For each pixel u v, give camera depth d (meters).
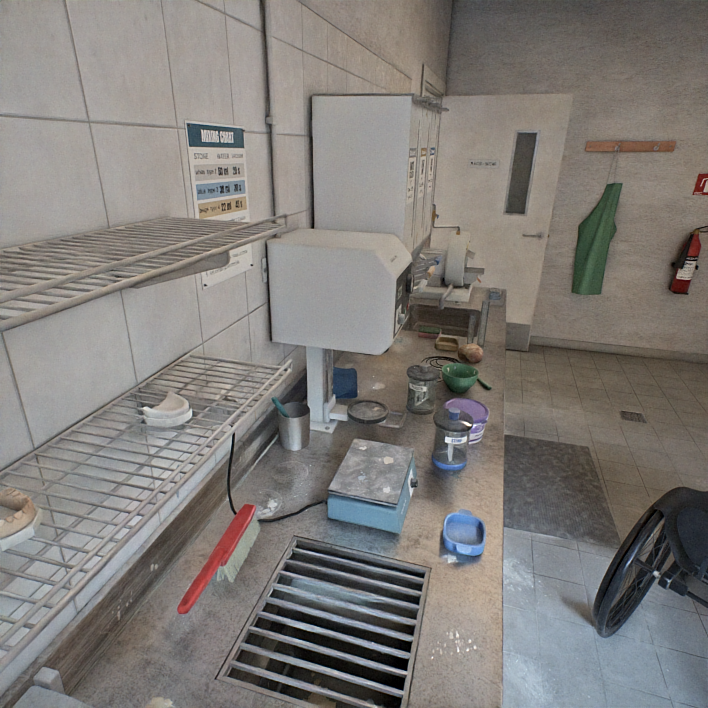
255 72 1.094
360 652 1.119
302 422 1.339
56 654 0.734
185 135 0.886
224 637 0.856
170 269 0.531
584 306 4.357
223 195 1.024
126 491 0.852
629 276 4.173
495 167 3.948
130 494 0.863
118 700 0.764
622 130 3.815
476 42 3.861
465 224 4.177
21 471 0.651
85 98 0.675
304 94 1.359
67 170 0.660
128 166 0.763
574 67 3.753
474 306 2.636
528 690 1.689
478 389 1.735
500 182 3.978
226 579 0.966
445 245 4.292
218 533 1.077
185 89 0.872
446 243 4.283
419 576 1.019
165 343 0.901
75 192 0.676
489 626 0.885
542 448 3.004
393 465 1.167
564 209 4.117
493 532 1.095
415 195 1.562
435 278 2.776
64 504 0.726
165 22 0.807
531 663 1.774
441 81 3.706
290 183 1.340
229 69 0.996
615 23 3.600
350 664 1.138
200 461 0.645
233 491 1.201
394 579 1.038
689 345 4.248
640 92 3.703
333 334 1.271
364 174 1.416
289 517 1.125
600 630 1.708
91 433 0.703
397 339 2.165
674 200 3.891
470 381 1.660
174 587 0.948
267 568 0.991
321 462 1.320
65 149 0.654
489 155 3.932
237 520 1.028
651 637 1.885
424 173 1.677
